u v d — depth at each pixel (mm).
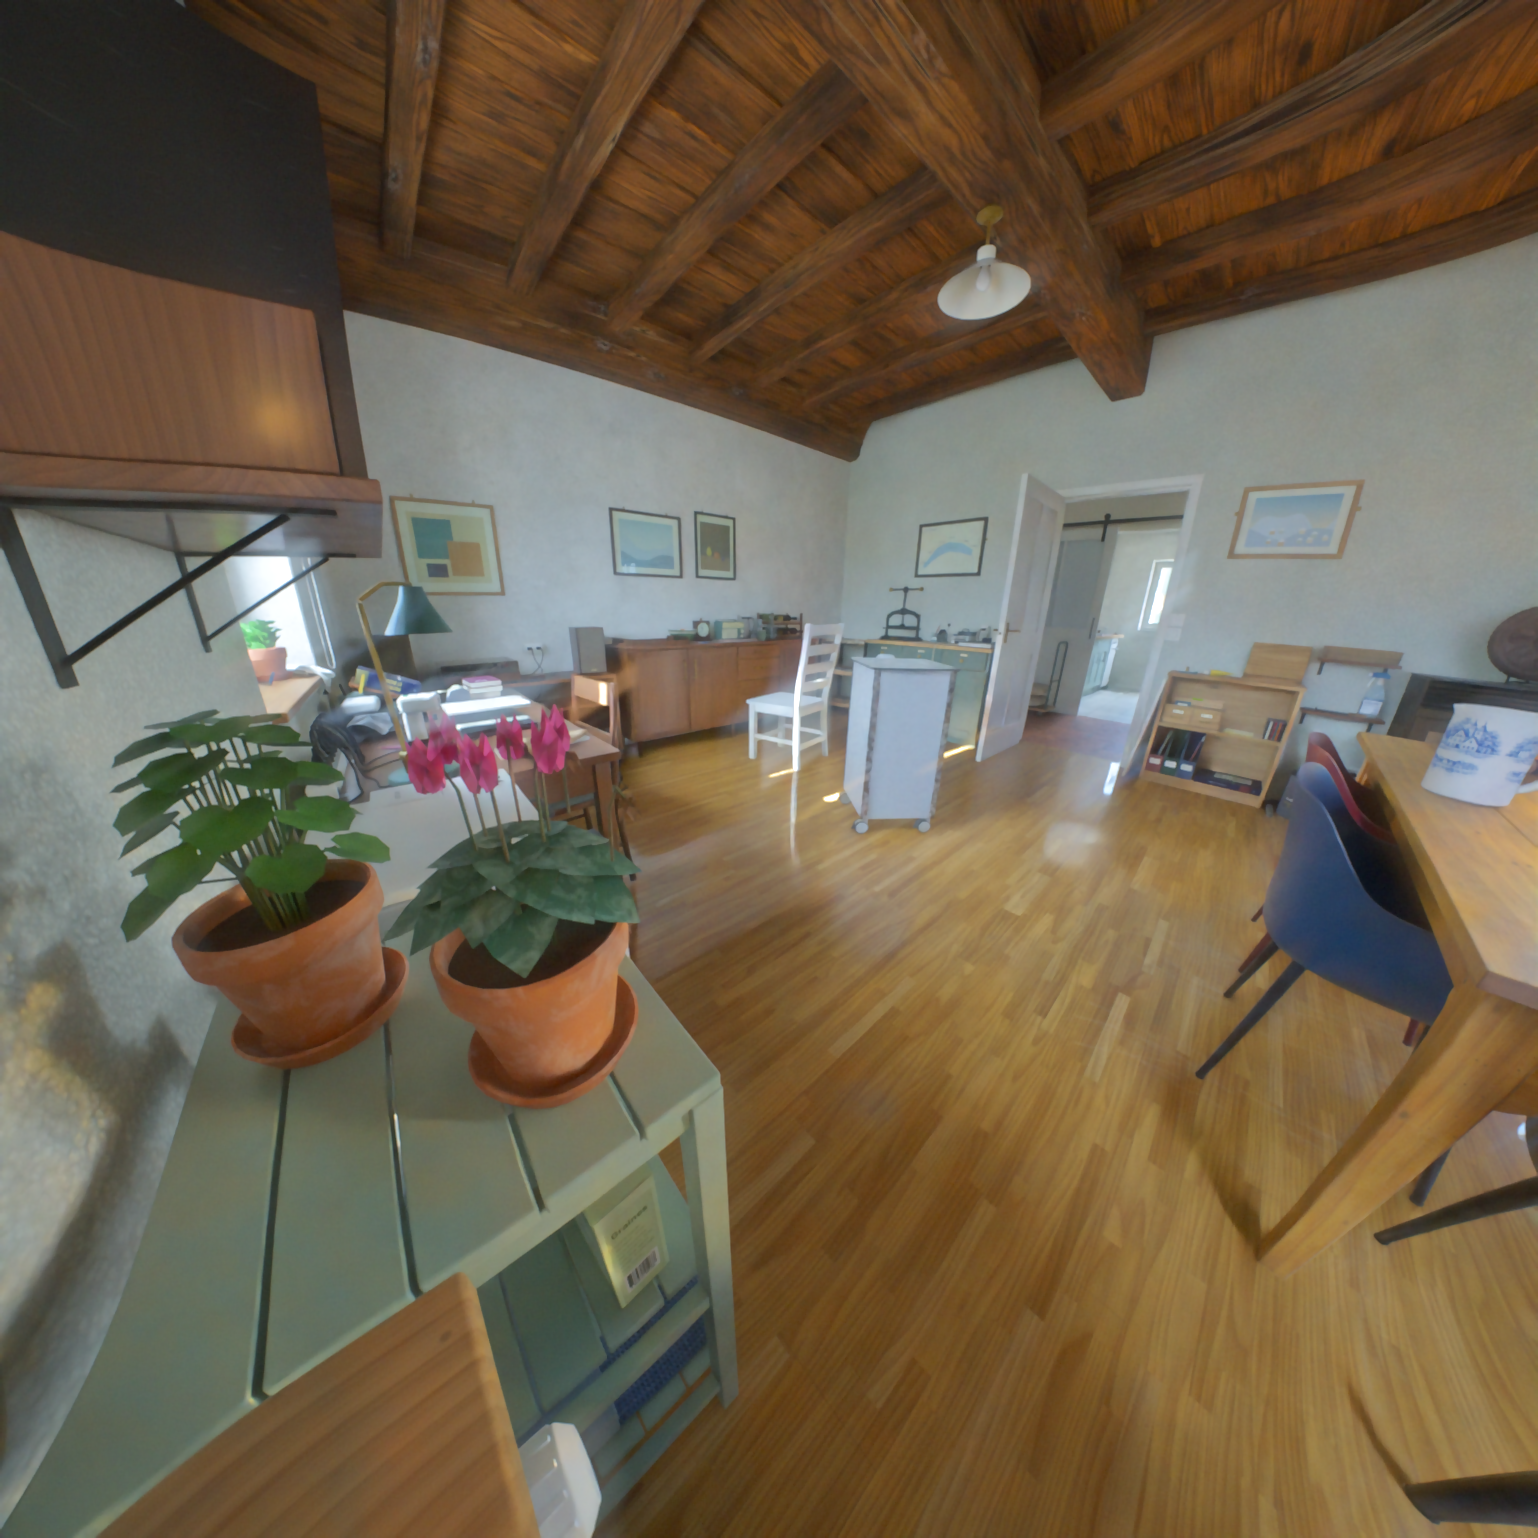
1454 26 1022
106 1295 202
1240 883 1869
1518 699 1708
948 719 2125
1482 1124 855
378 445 2265
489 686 1957
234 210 280
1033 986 1357
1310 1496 461
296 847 276
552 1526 154
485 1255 213
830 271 2192
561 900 250
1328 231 1712
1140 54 1115
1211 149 1391
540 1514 156
